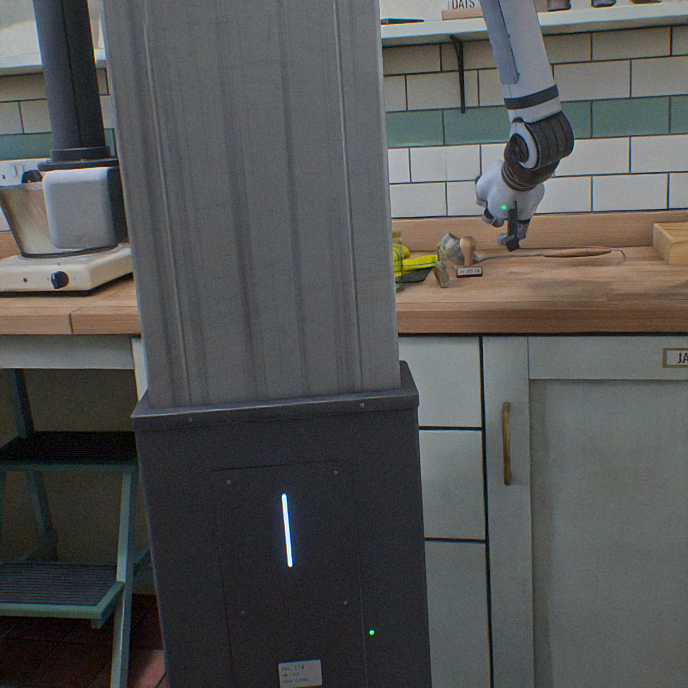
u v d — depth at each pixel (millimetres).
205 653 914
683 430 1299
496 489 1373
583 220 1756
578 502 1360
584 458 1340
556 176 1762
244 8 786
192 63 793
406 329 1329
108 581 1806
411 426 874
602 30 1680
